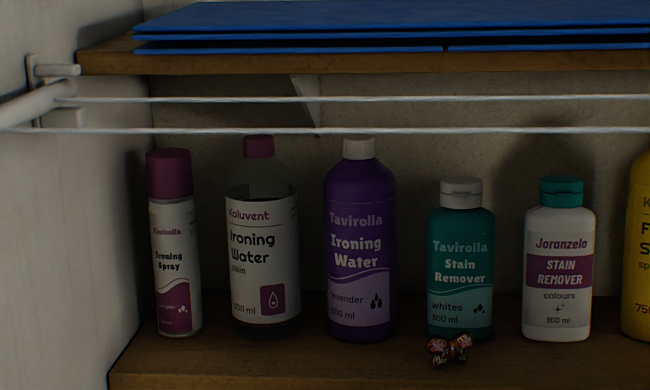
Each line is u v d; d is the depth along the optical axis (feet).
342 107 3.578
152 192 3.261
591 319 3.464
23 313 2.533
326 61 2.775
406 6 3.107
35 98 2.353
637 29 2.577
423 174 3.620
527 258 3.231
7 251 2.436
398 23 2.654
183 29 2.720
